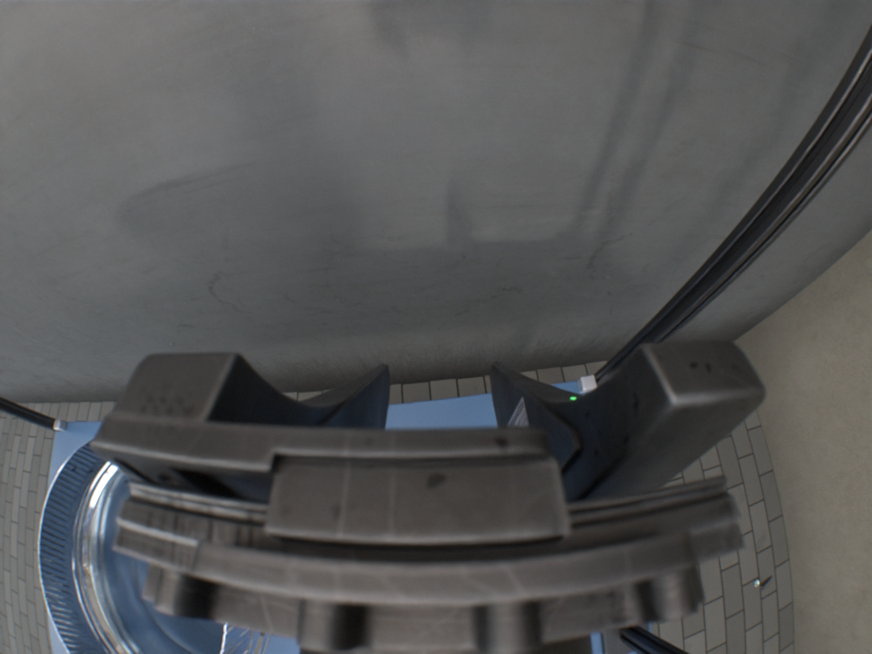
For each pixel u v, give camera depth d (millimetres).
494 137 411
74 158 303
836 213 509
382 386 138
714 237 613
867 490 553
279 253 570
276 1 229
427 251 614
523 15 268
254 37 257
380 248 593
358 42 285
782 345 985
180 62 255
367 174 449
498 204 523
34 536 896
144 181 378
